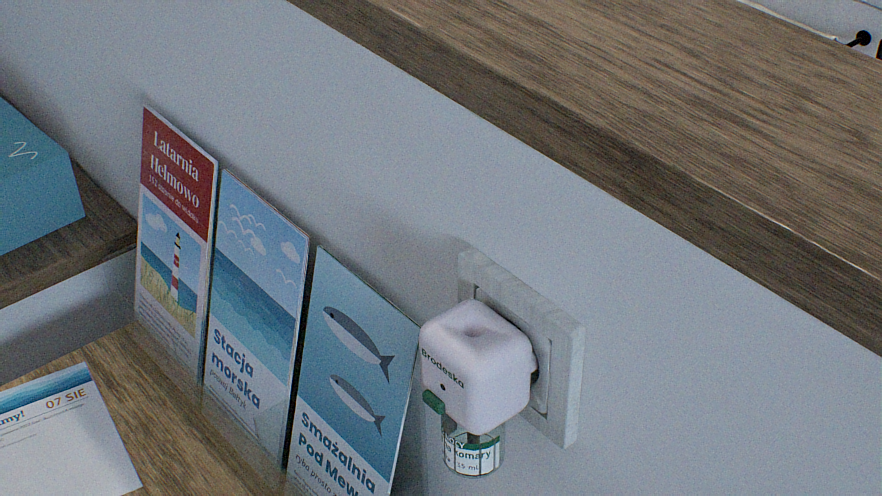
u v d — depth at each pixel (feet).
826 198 1.323
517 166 1.642
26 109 3.670
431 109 1.758
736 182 1.352
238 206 2.417
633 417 1.685
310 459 2.426
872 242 1.257
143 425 2.765
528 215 1.674
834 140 1.420
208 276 2.612
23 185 3.039
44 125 3.581
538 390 1.811
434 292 2.008
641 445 1.700
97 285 3.218
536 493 2.031
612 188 1.483
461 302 1.790
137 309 2.927
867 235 1.267
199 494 2.593
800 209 1.307
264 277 2.398
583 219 1.572
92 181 3.370
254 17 2.101
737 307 1.401
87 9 2.802
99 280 3.214
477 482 2.205
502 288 1.763
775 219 1.293
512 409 1.765
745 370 1.440
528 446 1.979
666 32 1.653
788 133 1.434
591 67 1.576
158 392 2.853
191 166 2.538
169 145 2.597
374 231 2.091
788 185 1.345
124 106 2.896
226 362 2.614
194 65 2.422
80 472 2.647
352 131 1.992
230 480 2.624
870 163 1.378
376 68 1.836
